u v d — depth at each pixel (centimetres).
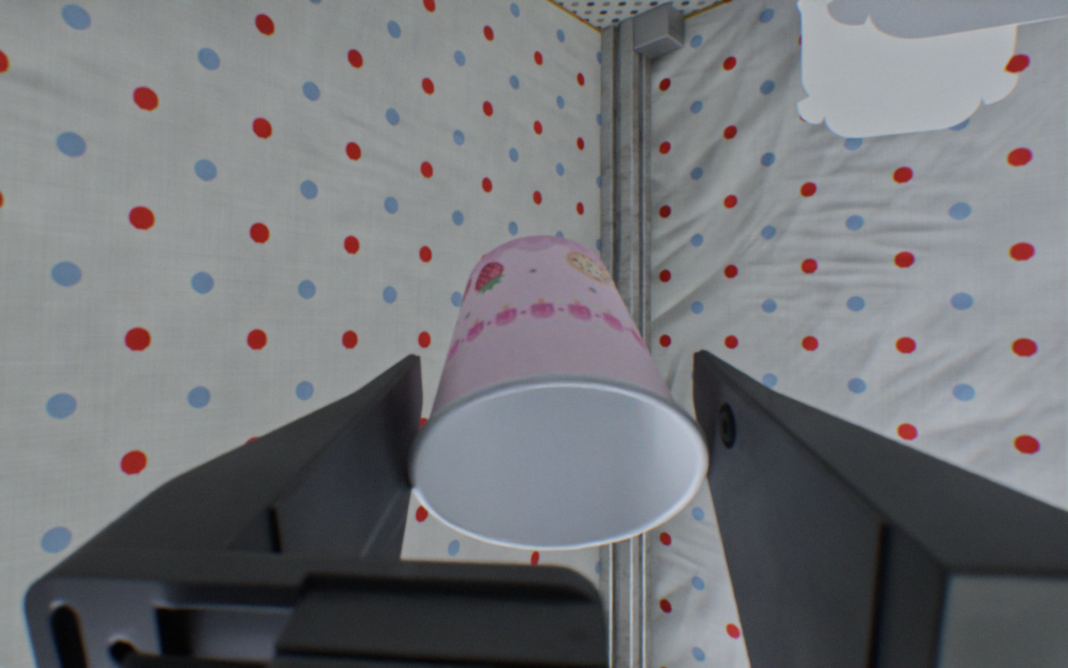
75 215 31.9
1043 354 42.2
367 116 44.8
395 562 6.0
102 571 6.2
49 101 31.2
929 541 5.9
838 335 51.6
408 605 5.6
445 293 49.7
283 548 7.5
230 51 37.8
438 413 11.2
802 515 8.1
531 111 57.8
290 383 40.1
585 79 64.0
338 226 42.9
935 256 46.9
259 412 38.6
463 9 51.9
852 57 43.9
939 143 46.9
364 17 44.8
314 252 41.5
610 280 15.1
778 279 55.3
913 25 29.9
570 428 16.1
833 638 7.4
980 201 45.0
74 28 32.0
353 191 43.8
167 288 34.9
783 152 55.4
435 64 49.5
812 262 53.3
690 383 61.2
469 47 52.3
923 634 5.9
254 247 38.6
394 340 46.1
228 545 6.5
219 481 8.0
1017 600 5.5
